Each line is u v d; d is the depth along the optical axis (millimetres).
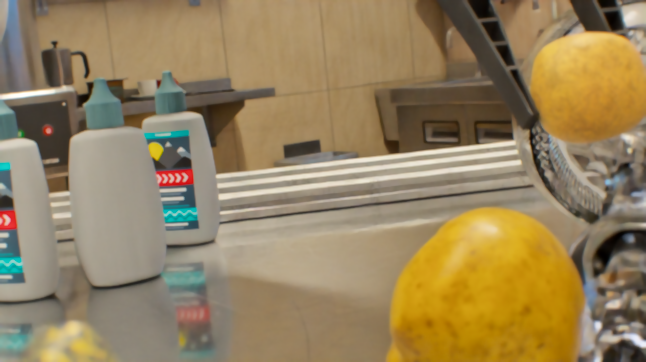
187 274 594
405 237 641
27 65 2359
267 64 3369
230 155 3311
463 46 3722
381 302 483
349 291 512
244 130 3335
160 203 594
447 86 2785
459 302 274
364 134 3621
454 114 2809
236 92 2969
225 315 488
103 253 573
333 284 531
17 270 558
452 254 282
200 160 680
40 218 558
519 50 3477
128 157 574
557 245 298
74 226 575
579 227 616
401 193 790
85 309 531
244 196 775
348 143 3583
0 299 567
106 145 567
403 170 863
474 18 430
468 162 869
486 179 800
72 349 150
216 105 3180
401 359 295
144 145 583
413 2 3711
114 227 573
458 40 3740
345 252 612
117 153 570
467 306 273
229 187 847
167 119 676
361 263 576
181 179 680
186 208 683
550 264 286
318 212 778
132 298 546
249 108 3340
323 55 3496
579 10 460
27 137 2308
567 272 292
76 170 568
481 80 3120
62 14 2957
